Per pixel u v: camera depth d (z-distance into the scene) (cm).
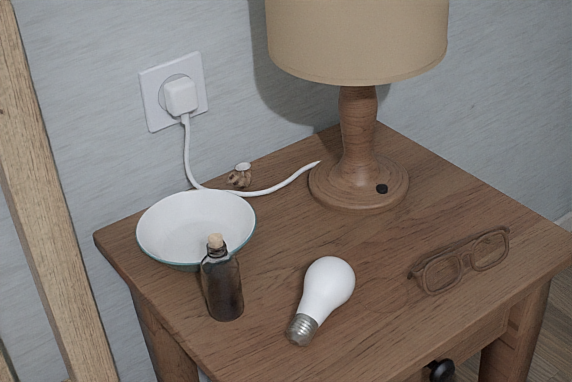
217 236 74.4
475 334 87.1
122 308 103.8
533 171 154.7
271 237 89.7
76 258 86.7
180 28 88.6
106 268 98.9
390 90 116.1
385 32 73.8
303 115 107.5
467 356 89.1
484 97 132.0
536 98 142.5
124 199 95.5
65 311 89.3
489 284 81.1
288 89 103.5
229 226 90.4
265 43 97.4
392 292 81.1
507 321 91.4
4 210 85.6
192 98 90.4
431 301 79.6
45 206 81.0
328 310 76.1
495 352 96.4
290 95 104.2
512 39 129.1
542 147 152.5
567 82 146.9
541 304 91.4
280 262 86.0
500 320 89.5
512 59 131.9
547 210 166.8
